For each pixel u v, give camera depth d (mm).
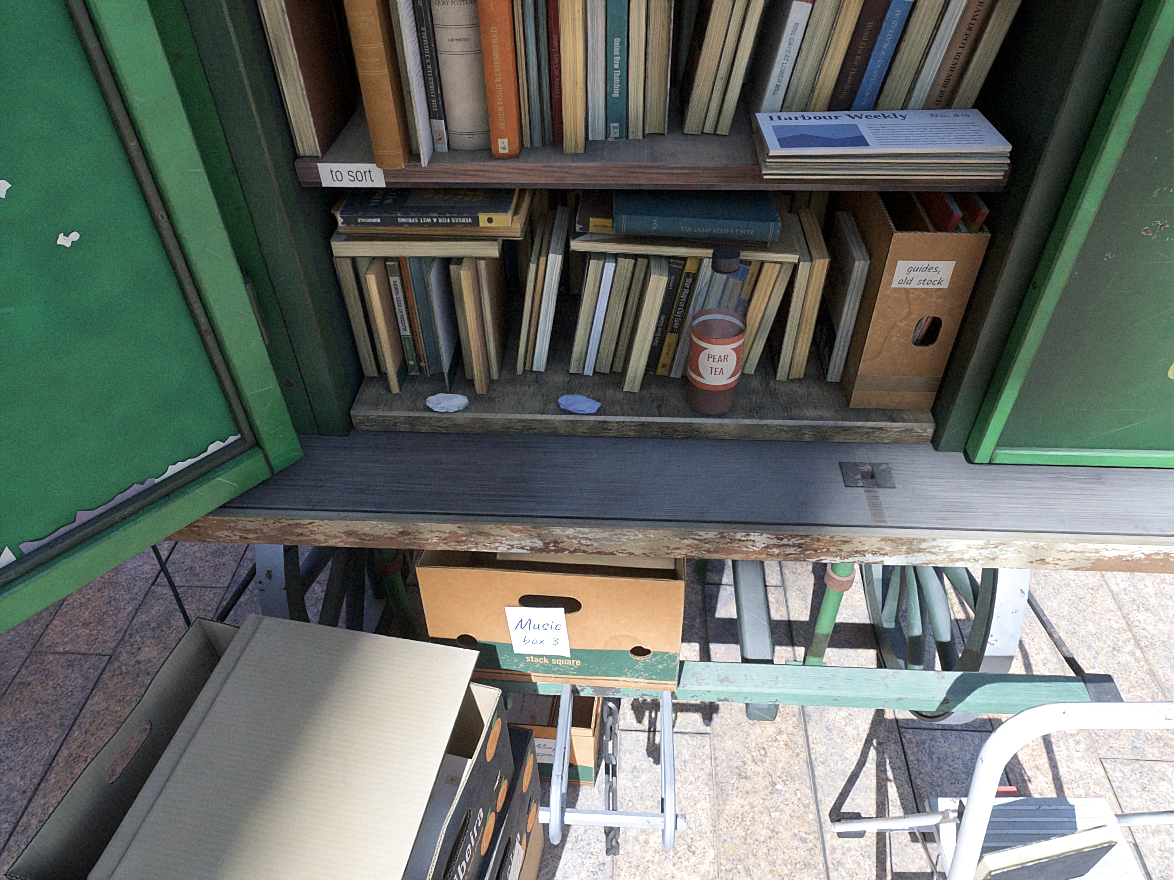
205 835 1005
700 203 949
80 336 781
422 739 1090
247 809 1027
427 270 1006
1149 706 1009
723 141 894
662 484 996
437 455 1043
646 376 1099
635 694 1348
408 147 872
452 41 815
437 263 993
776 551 959
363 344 1075
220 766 1069
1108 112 719
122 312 799
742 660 1447
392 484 1005
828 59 849
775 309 1027
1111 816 1299
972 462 1013
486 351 1071
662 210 932
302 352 980
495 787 1229
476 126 872
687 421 1033
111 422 842
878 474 998
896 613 2006
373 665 1177
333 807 1026
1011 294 871
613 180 869
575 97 838
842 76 859
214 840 1000
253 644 1208
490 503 978
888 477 994
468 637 1376
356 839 997
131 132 722
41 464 809
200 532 999
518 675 1306
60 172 706
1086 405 932
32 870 1021
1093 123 748
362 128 943
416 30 811
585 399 1037
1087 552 929
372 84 798
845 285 1000
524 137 886
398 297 1030
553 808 1138
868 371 1002
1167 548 916
